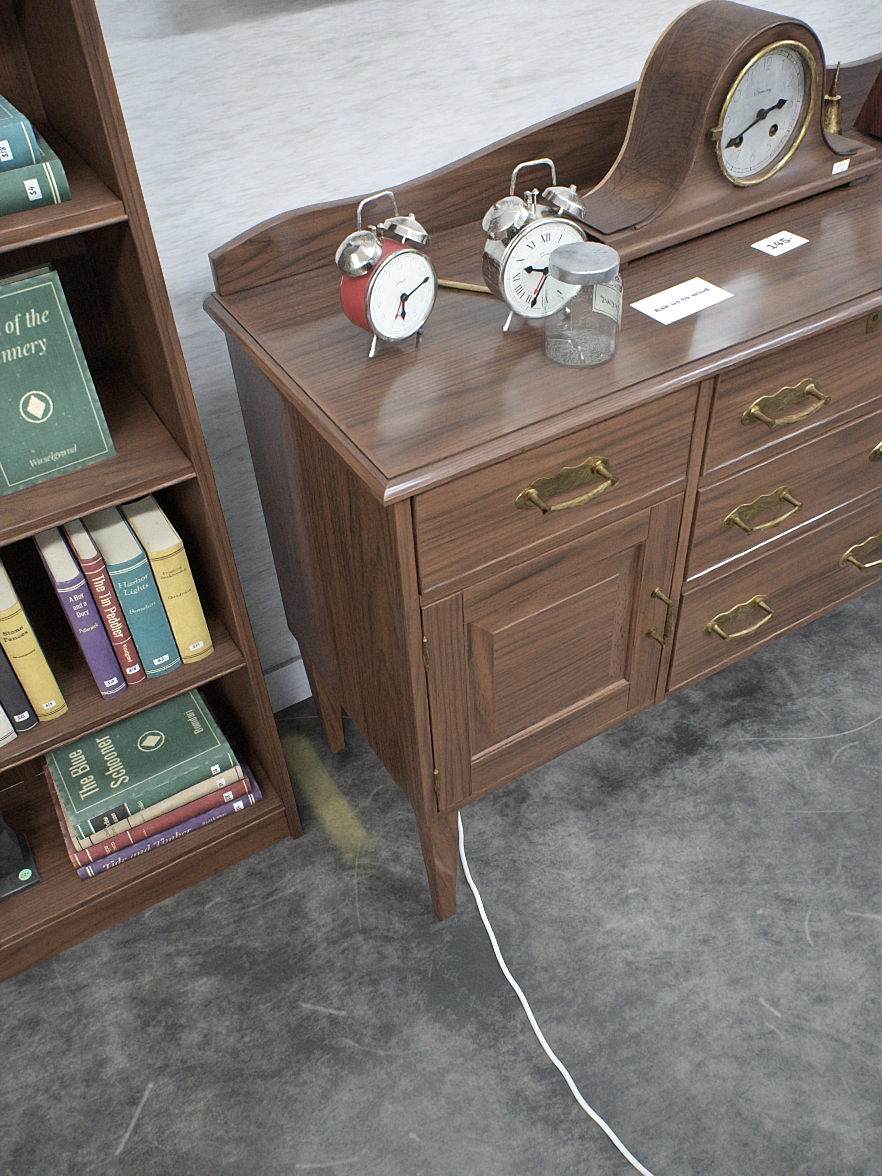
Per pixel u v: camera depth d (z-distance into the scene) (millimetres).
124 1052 1469
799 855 1656
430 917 1604
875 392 1329
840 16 1679
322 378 1096
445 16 1329
